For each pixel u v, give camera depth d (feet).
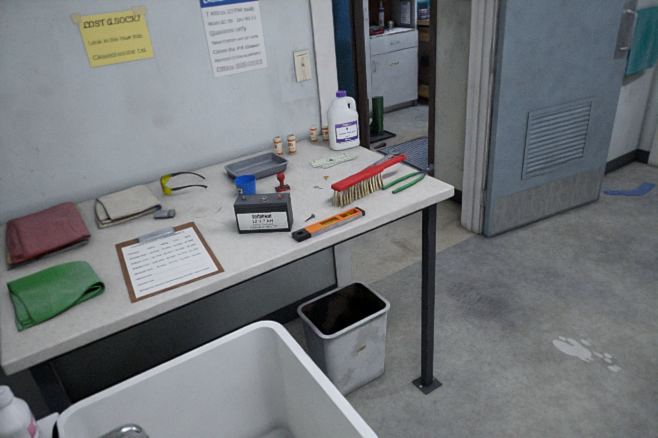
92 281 3.841
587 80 9.007
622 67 9.255
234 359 3.556
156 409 3.337
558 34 8.280
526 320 7.493
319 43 6.368
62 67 4.961
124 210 5.013
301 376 3.316
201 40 5.598
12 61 4.721
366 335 6.192
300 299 7.876
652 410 5.923
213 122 6.027
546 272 8.521
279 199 4.440
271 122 6.455
